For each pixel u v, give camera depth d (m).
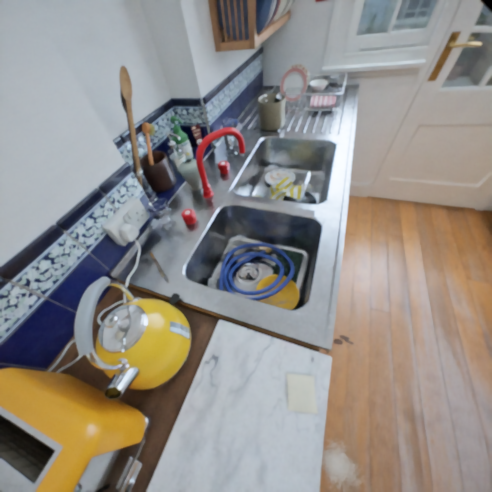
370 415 1.078
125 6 0.728
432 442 1.001
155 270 0.679
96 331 0.613
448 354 1.199
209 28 0.902
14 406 0.345
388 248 1.666
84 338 0.317
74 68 0.627
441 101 1.370
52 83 0.458
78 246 0.572
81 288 0.606
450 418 1.043
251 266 0.874
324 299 0.556
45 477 0.289
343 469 0.977
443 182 1.732
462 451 0.975
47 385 0.385
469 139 1.477
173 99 0.988
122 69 0.626
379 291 1.464
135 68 0.803
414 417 1.057
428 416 1.055
